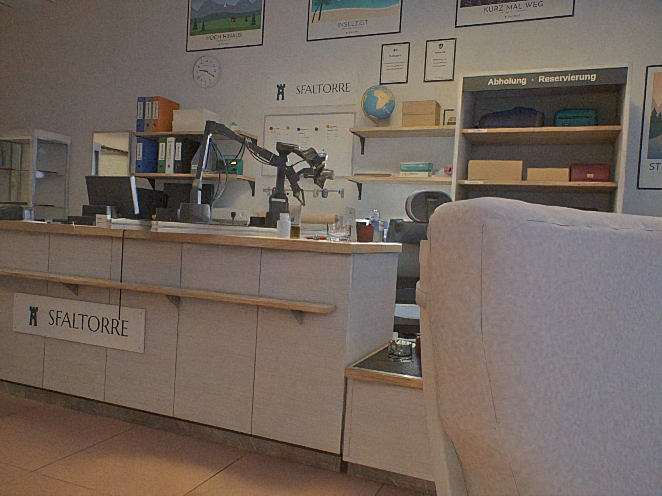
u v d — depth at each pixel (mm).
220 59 4975
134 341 2493
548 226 693
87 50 5592
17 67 5981
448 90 4178
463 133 3661
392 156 4350
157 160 5153
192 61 5094
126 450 2280
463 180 3644
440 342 705
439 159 4205
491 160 4039
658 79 3641
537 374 659
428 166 4045
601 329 722
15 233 2799
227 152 4949
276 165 2472
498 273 663
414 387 1961
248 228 2469
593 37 3794
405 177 4002
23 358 2779
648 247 802
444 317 697
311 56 4622
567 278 695
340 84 4508
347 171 4485
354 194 4476
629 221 813
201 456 2260
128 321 2506
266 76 4791
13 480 1976
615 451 698
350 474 2164
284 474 2137
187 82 5117
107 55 5491
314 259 2152
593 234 735
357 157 4465
